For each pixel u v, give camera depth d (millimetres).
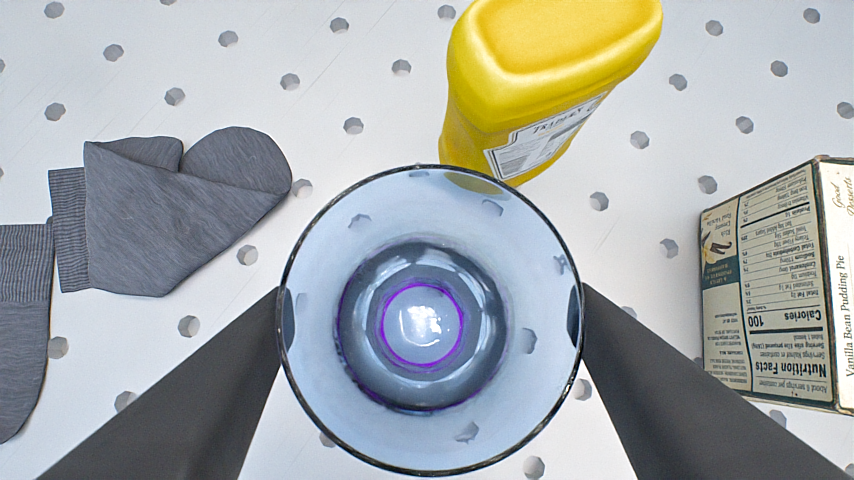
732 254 249
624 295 277
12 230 267
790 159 299
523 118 157
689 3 319
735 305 244
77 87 289
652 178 293
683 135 299
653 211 288
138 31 298
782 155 299
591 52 145
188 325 275
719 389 101
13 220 271
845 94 310
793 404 206
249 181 279
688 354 272
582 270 279
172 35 299
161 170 264
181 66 295
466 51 146
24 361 254
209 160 281
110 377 256
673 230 286
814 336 196
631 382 108
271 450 252
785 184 220
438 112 296
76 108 286
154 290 258
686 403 97
